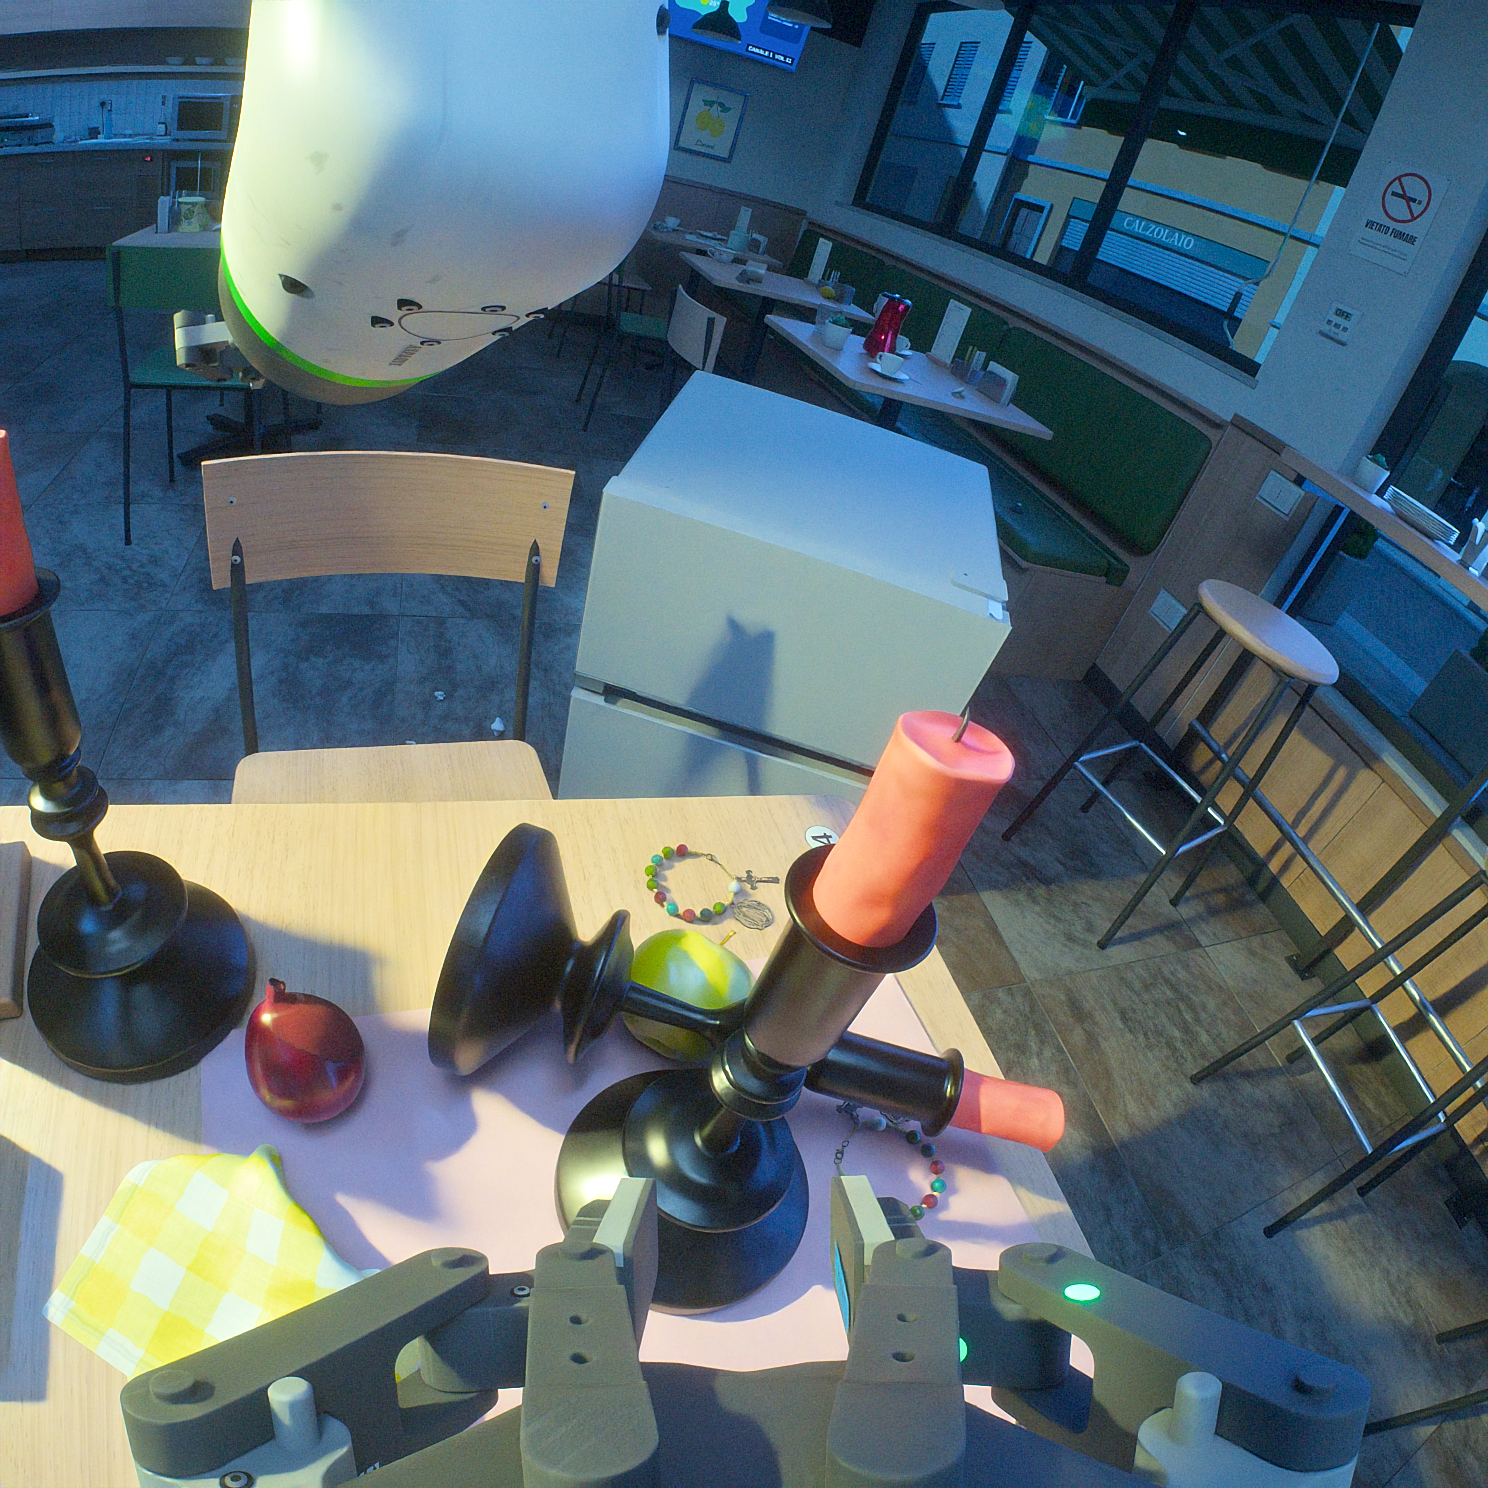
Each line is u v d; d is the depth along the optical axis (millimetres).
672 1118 346
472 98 121
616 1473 52
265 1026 332
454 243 138
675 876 558
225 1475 58
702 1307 334
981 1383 98
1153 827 2136
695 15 3475
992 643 1115
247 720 901
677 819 599
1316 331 1759
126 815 462
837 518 1185
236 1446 62
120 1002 342
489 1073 412
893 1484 51
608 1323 82
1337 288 1672
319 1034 341
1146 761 2404
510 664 1923
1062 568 2312
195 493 2166
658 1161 333
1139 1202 1244
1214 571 2169
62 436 2260
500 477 865
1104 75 3462
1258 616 1460
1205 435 2140
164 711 1505
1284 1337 1071
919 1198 416
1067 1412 89
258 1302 283
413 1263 104
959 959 1587
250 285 188
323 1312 86
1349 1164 1389
